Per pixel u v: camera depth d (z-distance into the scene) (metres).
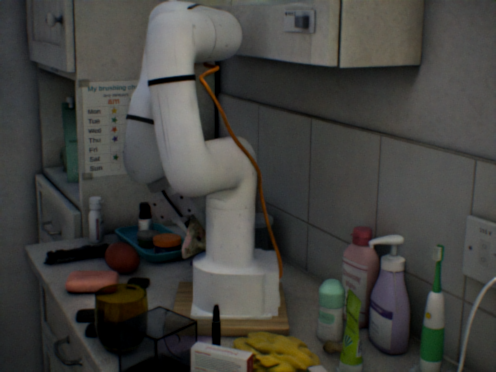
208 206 1.121
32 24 1.783
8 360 2.010
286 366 0.956
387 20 0.988
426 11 1.011
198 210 1.205
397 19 0.995
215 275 1.105
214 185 1.038
